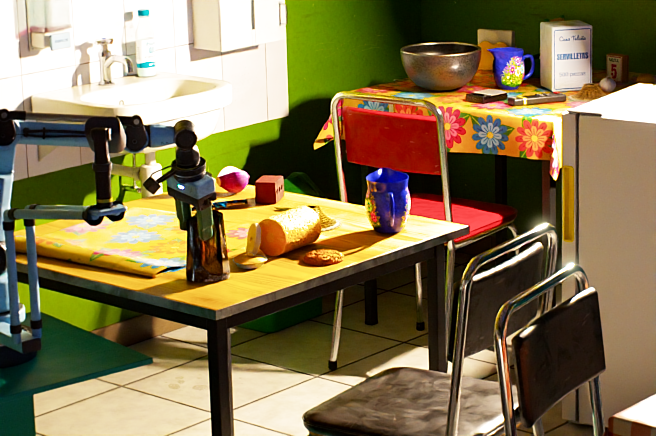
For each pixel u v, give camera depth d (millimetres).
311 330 6019
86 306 5753
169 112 5340
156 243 4165
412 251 4132
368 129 5441
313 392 5450
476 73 6182
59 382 3641
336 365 5641
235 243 4152
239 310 3735
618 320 5001
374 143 5443
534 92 5836
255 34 5974
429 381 4139
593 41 6349
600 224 4972
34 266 3601
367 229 4260
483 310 3783
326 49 6438
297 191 6070
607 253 4978
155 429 5184
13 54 5407
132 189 5770
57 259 4066
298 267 3967
